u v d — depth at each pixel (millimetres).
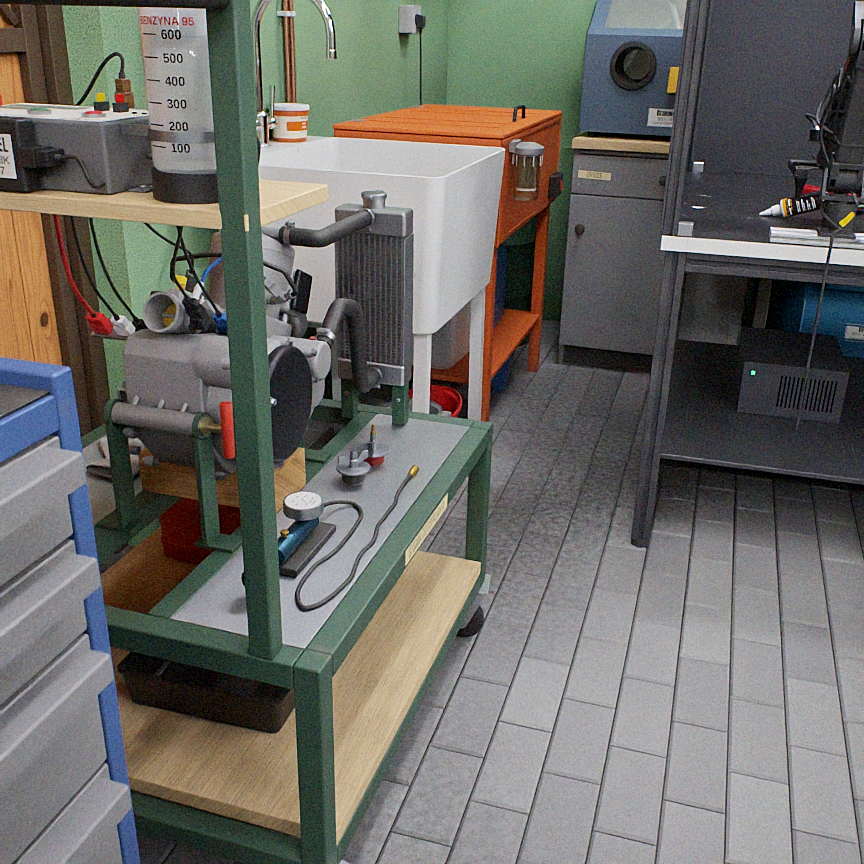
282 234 1415
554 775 1584
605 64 3090
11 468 645
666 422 2397
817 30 2655
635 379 3365
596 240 3264
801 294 3261
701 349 2947
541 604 2054
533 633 1953
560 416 3034
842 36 2644
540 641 1928
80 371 2006
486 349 2654
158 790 1295
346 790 1288
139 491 1472
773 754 1643
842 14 2624
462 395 3097
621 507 2476
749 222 2133
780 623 2015
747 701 1778
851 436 2342
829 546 2310
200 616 1170
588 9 3512
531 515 2431
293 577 1256
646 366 3430
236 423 981
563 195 3796
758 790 1564
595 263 3295
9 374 686
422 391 2127
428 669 1563
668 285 2026
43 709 680
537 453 2769
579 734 1678
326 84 2719
